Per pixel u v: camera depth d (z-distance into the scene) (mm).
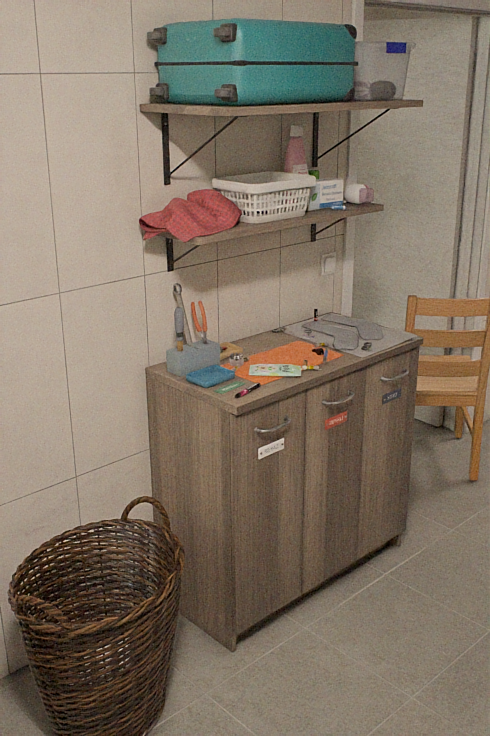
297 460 2567
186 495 2592
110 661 2034
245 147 2653
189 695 2440
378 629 2729
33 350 2291
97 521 2619
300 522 2664
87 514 2583
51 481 2451
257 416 2378
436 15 3924
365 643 2662
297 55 2191
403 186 4060
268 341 2834
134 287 2483
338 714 2366
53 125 2157
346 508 2835
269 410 2409
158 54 2288
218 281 2722
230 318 2806
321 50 2249
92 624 1968
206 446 2442
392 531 3100
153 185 2435
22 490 2385
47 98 2125
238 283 2790
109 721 2135
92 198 2299
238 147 2632
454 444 4080
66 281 2309
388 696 2434
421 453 3984
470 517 3413
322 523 2755
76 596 2422
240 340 2845
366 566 3077
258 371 2511
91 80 2201
